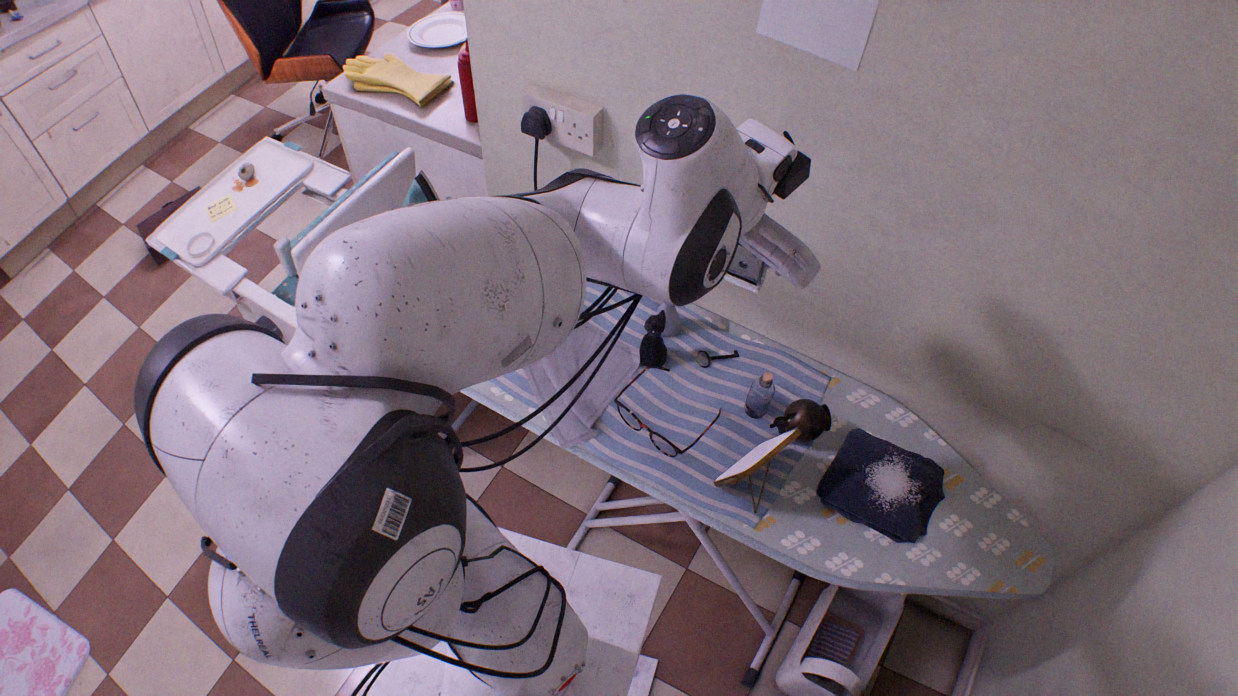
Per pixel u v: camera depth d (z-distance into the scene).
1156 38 0.597
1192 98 0.615
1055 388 1.044
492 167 1.413
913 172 0.925
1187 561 0.933
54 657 1.563
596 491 2.000
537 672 0.465
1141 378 0.922
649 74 1.043
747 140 0.690
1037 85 0.728
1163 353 0.868
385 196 1.348
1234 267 0.712
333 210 1.255
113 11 2.289
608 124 1.166
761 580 1.855
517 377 1.173
